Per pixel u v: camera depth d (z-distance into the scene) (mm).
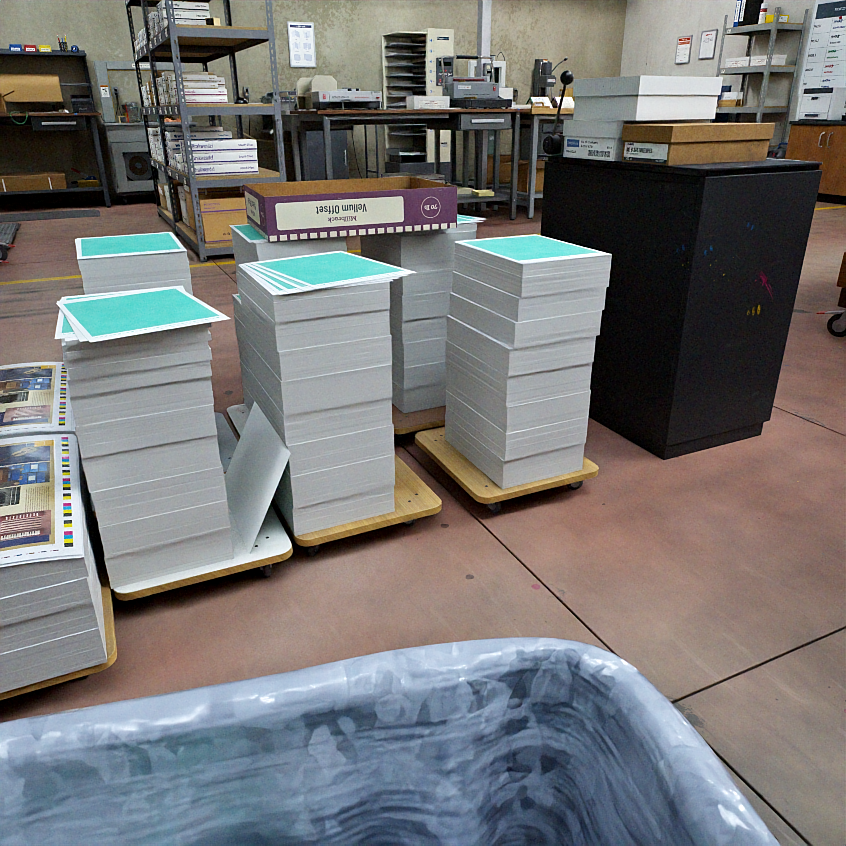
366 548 1566
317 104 5392
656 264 1829
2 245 4961
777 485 1810
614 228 1950
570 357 1592
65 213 6819
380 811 338
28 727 291
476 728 329
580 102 1940
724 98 8069
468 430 1768
